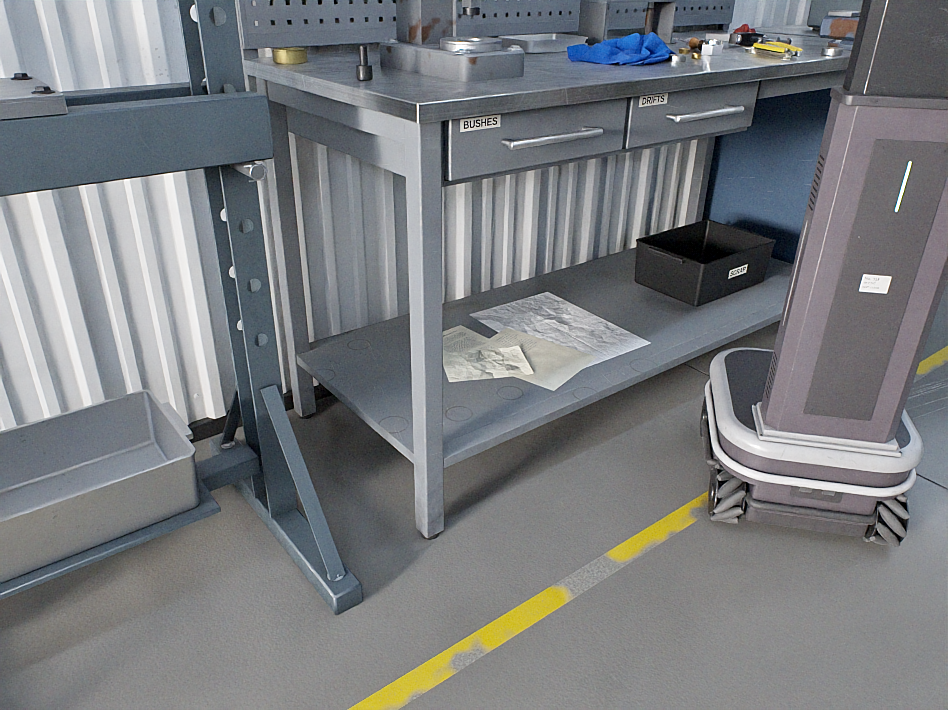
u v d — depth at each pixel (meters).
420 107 1.117
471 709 1.225
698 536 1.604
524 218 2.321
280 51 1.493
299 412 1.976
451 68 1.333
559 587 1.466
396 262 2.082
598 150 1.438
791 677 1.289
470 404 1.689
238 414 1.674
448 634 1.360
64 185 1.032
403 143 1.229
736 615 1.410
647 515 1.662
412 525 1.622
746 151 2.623
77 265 1.574
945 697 1.257
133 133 1.060
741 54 1.797
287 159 1.677
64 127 1.005
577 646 1.341
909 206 1.243
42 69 1.404
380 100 1.191
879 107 1.188
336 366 1.838
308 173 1.818
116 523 1.249
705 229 2.488
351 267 1.998
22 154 0.987
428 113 1.130
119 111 1.039
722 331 2.046
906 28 1.144
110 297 1.634
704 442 1.748
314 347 1.927
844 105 1.211
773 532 1.618
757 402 1.618
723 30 2.461
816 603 1.439
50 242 1.507
